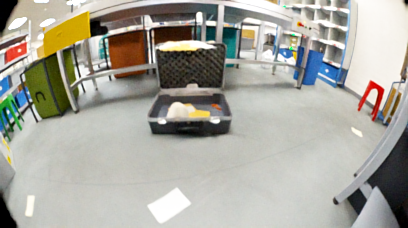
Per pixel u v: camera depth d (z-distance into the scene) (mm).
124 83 1367
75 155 504
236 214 392
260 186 485
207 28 1525
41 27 1816
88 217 280
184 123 682
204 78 910
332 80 1780
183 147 654
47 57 500
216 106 968
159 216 366
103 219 300
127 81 1418
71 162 459
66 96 869
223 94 927
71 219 234
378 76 1012
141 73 1612
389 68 741
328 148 636
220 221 372
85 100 1032
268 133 760
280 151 642
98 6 510
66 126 684
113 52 1328
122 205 372
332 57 1857
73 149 533
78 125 713
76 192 344
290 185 475
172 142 678
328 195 394
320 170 516
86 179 415
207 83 944
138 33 1318
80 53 3586
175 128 675
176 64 861
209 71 886
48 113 711
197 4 786
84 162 486
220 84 958
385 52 732
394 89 708
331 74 1772
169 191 458
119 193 410
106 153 564
